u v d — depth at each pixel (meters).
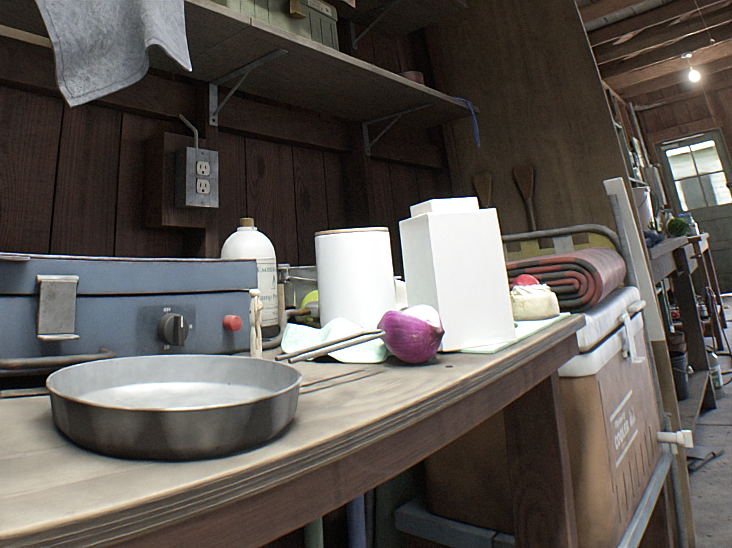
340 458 0.289
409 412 0.345
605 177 1.414
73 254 0.916
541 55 1.682
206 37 0.956
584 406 0.670
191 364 0.424
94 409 0.262
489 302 0.540
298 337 0.611
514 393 0.487
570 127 1.541
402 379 0.423
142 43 0.698
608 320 0.801
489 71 1.828
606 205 1.389
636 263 1.101
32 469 0.230
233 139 1.290
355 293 0.673
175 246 1.070
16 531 0.167
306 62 1.082
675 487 0.926
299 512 0.269
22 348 0.409
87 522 0.185
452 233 0.574
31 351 0.413
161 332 0.482
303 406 0.359
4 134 0.907
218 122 1.218
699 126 5.371
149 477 0.229
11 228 0.855
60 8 0.648
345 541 1.058
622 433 0.706
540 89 1.655
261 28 0.930
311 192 1.421
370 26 1.626
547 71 1.651
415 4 1.598
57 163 0.966
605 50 4.514
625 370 0.806
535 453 0.624
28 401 0.362
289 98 1.303
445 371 0.436
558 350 0.601
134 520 0.198
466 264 0.558
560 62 1.621
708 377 1.840
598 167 1.438
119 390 0.390
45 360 0.388
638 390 0.835
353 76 1.169
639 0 3.390
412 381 0.412
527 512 0.601
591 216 1.415
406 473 0.917
